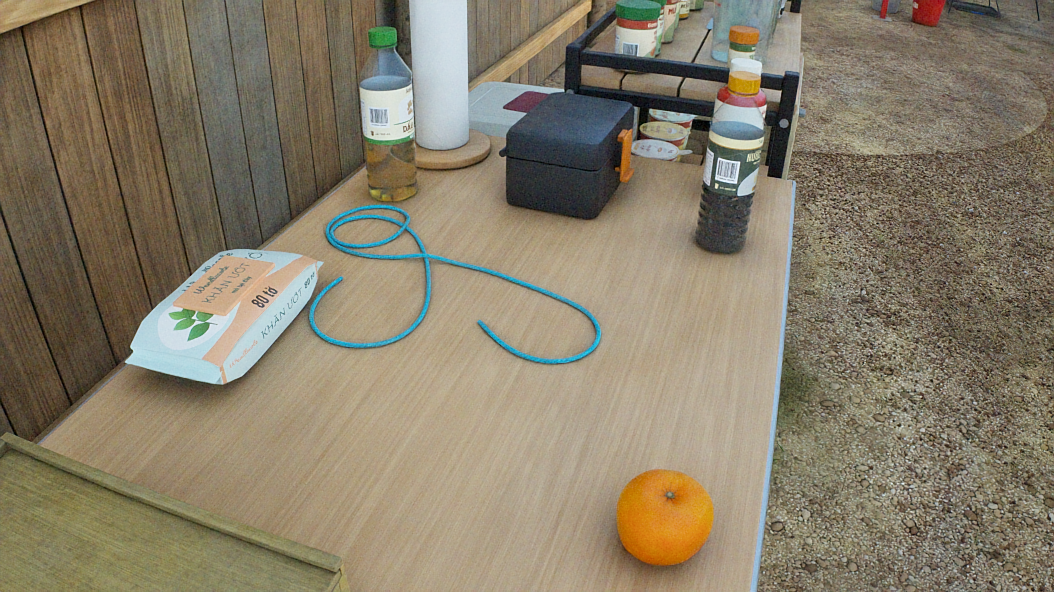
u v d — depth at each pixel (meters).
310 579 0.419
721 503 0.561
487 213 0.945
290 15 1.719
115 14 1.226
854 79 4.079
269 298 0.693
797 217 2.626
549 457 0.600
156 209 1.437
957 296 2.218
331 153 2.026
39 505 0.452
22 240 1.140
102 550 0.426
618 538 0.533
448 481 0.577
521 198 0.948
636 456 0.602
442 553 0.520
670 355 0.712
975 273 2.336
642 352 0.715
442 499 0.562
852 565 1.405
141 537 0.437
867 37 4.960
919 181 2.932
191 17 1.411
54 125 1.157
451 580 0.501
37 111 1.117
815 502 1.543
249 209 1.730
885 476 1.601
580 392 0.666
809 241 2.482
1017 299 2.211
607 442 0.615
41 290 1.198
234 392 0.656
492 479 0.579
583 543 0.530
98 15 1.190
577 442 0.614
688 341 0.730
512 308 0.772
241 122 1.636
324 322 0.747
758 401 0.658
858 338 2.030
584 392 0.666
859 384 1.866
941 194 2.837
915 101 3.812
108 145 1.283
